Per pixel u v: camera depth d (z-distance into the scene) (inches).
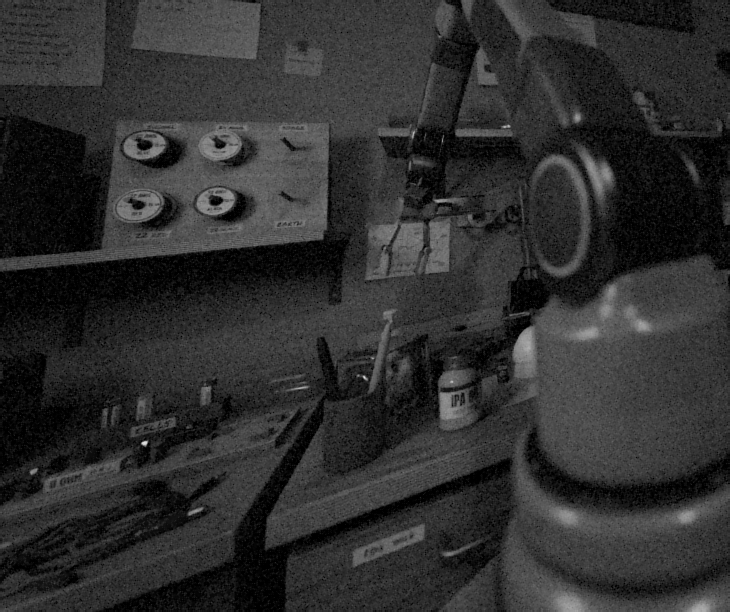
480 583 14.72
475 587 14.58
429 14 45.82
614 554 5.83
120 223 27.57
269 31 38.44
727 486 6.41
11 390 21.90
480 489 19.33
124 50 33.50
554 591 6.18
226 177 30.60
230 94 36.13
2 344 27.69
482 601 14.00
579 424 6.83
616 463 6.50
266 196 31.47
